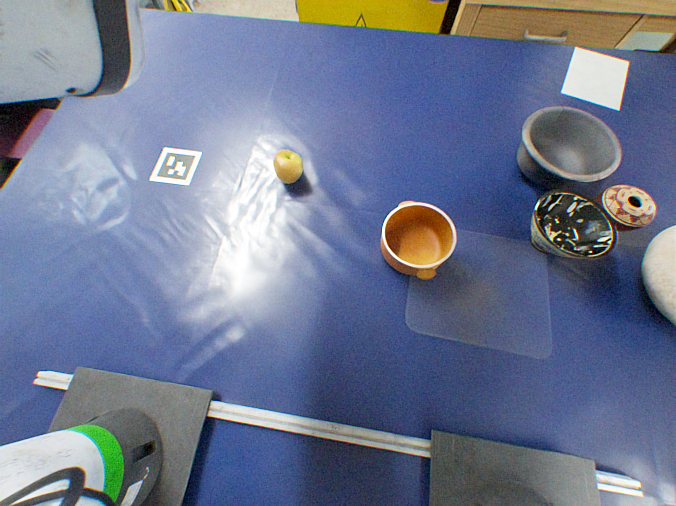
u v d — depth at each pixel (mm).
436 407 450
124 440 369
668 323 493
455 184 603
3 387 468
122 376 448
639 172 609
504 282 520
